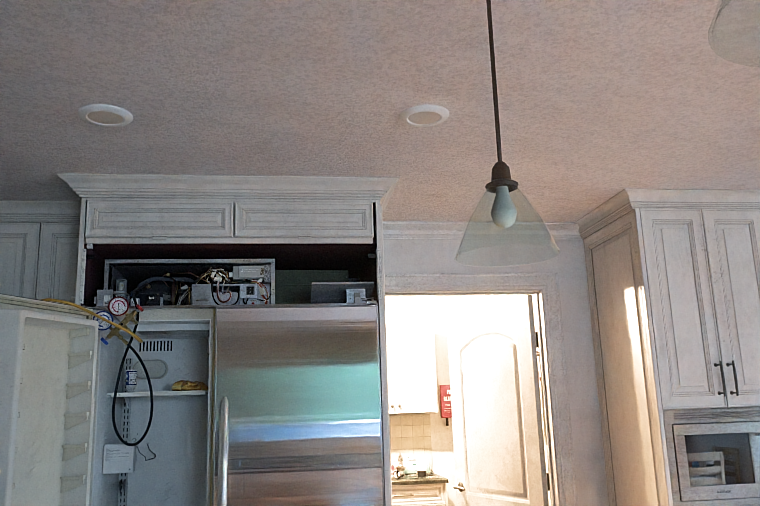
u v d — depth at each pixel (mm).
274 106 2377
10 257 3271
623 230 3571
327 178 3087
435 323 6605
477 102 2400
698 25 1958
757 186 3450
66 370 2735
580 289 3976
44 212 3308
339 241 3111
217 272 3119
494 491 4209
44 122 2441
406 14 1854
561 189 3391
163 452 3301
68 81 2154
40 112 2361
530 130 2657
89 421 2671
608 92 2358
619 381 3609
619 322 3606
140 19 1835
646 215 3439
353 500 2886
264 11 1818
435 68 2152
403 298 6470
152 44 1959
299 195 3116
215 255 3266
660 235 3429
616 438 3644
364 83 2234
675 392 3273
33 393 2581
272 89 2253
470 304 6456
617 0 1823
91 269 3077
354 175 3091
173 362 3394
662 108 2500
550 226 3983
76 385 2712
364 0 1785
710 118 2603
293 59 2068
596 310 3886
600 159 2996
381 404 3007
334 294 3169
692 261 3427
